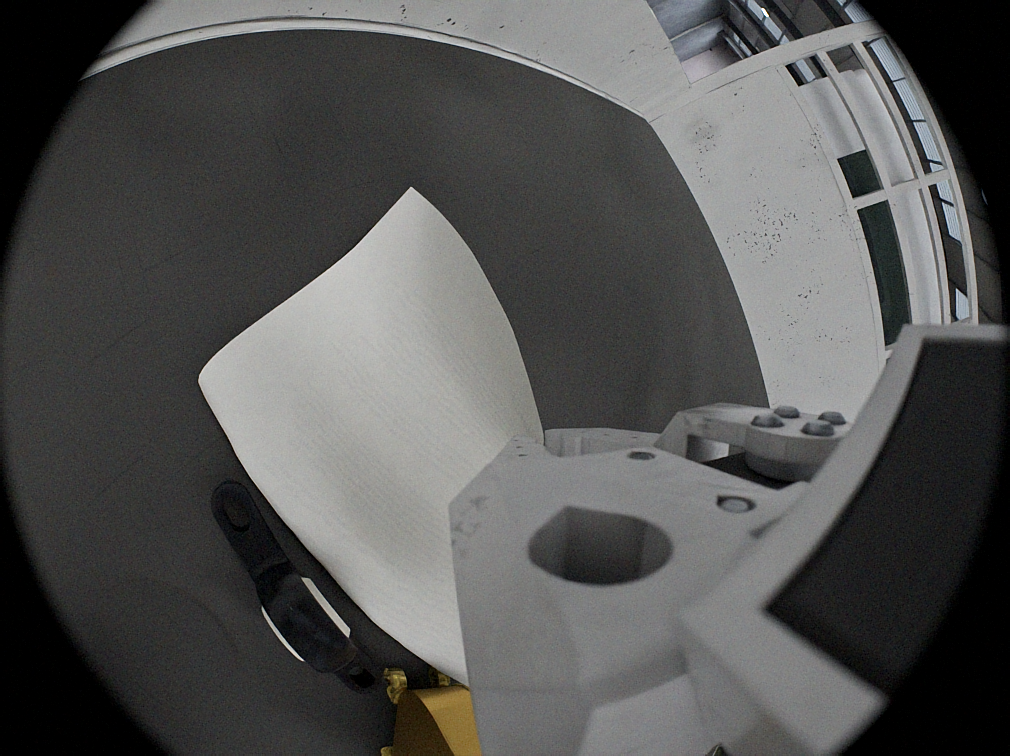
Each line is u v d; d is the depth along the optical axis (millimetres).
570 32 391
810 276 1021
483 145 291
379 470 160
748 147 929
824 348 1101
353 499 138
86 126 53
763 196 999
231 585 102
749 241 1131
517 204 300
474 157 277
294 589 92
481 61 345
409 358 182
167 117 100
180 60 95
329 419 146
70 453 60
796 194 903
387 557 138
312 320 158
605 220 425
